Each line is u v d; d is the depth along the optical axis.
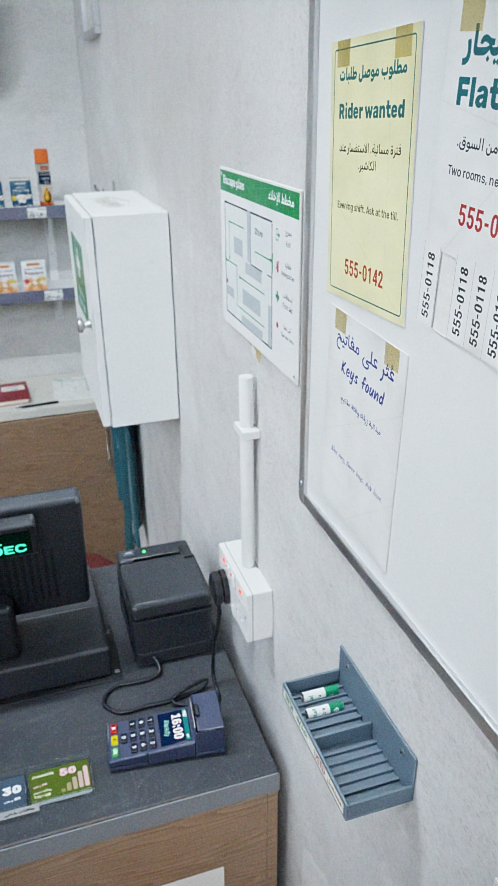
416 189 0.538
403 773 0.725
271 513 1.033
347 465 0.723
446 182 0.498
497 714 0.533
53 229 2.498
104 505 2.614
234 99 0.935
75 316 2.637
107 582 1.544
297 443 0.891
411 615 0.641
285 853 1.227
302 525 0.916
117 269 1.396
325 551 0.852
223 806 1.103
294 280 0.817
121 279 1.406
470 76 0.458
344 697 0.839
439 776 0.659
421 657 0.660
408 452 0.605
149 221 1.379
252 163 0.905
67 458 2.499
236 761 1.128
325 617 0.883
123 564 1.385
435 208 0.515
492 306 0.469
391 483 0.639
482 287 0.477
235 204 0.981
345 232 0.656
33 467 2.475
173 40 1.181
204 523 1.476
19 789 1.074
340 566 0.815
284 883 1.262
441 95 0.493
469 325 0.496
